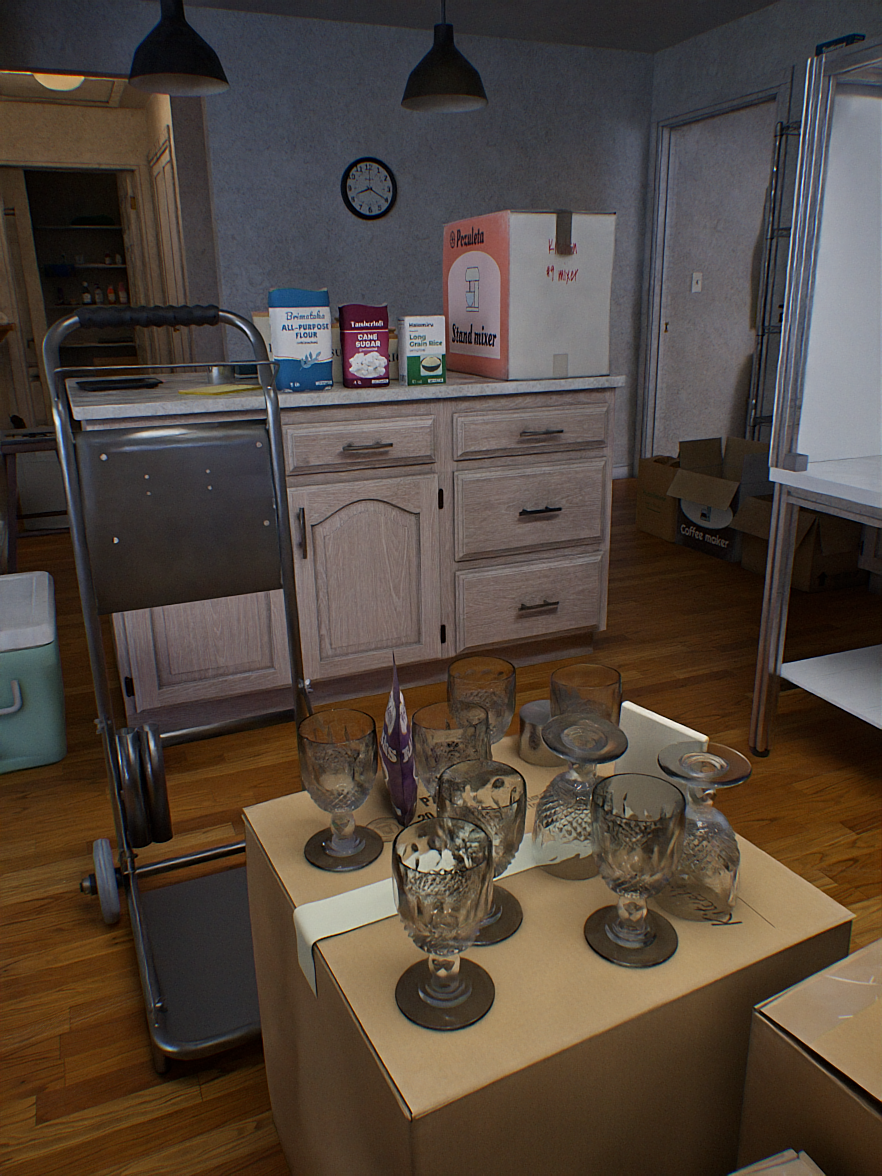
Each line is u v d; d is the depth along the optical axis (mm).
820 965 923
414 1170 726
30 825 2049
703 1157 910
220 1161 1241
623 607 3408
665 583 3682
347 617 2484
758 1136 830
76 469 1538
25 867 1896
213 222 4511
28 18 3913
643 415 5633
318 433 2305
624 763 1041
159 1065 1376
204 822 2049
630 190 5265
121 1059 1411
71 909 1762
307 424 2300
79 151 6255
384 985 842
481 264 2551
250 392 2323
